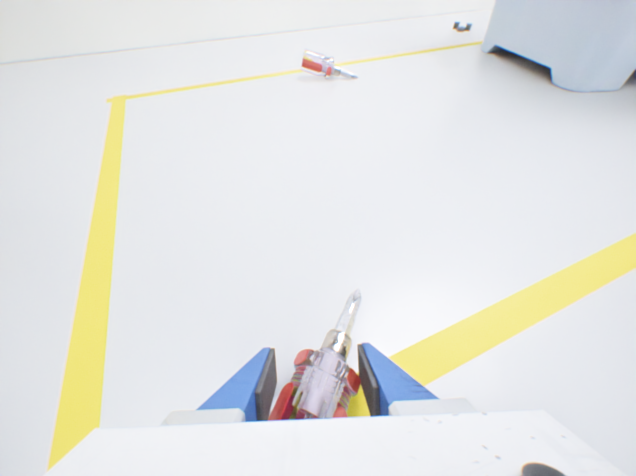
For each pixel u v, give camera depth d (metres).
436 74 0.419
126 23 0.542
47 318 0.148
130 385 0.124
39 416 0.116
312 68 0.394
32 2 0.477
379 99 0.354
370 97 0.359
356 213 0.202
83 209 0.211
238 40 0.609
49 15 0.495
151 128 0.308
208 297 0.155
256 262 0.172
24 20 0.487
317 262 0.171
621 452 0.104
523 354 0.130
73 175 0.245
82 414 0.116
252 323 0.144
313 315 0.146
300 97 0.364
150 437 0.050
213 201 0.215
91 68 0.479
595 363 0.127
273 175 0.238
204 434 0.050
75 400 0.120
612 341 0.133
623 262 0.166
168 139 0.289
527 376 0.123
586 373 0.124
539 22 0.384
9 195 0.226
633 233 0.183
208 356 0.132
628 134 0.276
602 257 0.169
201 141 0.284
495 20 0.463
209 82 0.414
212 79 0.424
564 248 0.175
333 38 0.604
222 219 0.200
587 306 0.147
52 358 0.133
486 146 0.266
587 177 0.227
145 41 0.572
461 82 0.392
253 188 0.226
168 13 0.557
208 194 0.221
